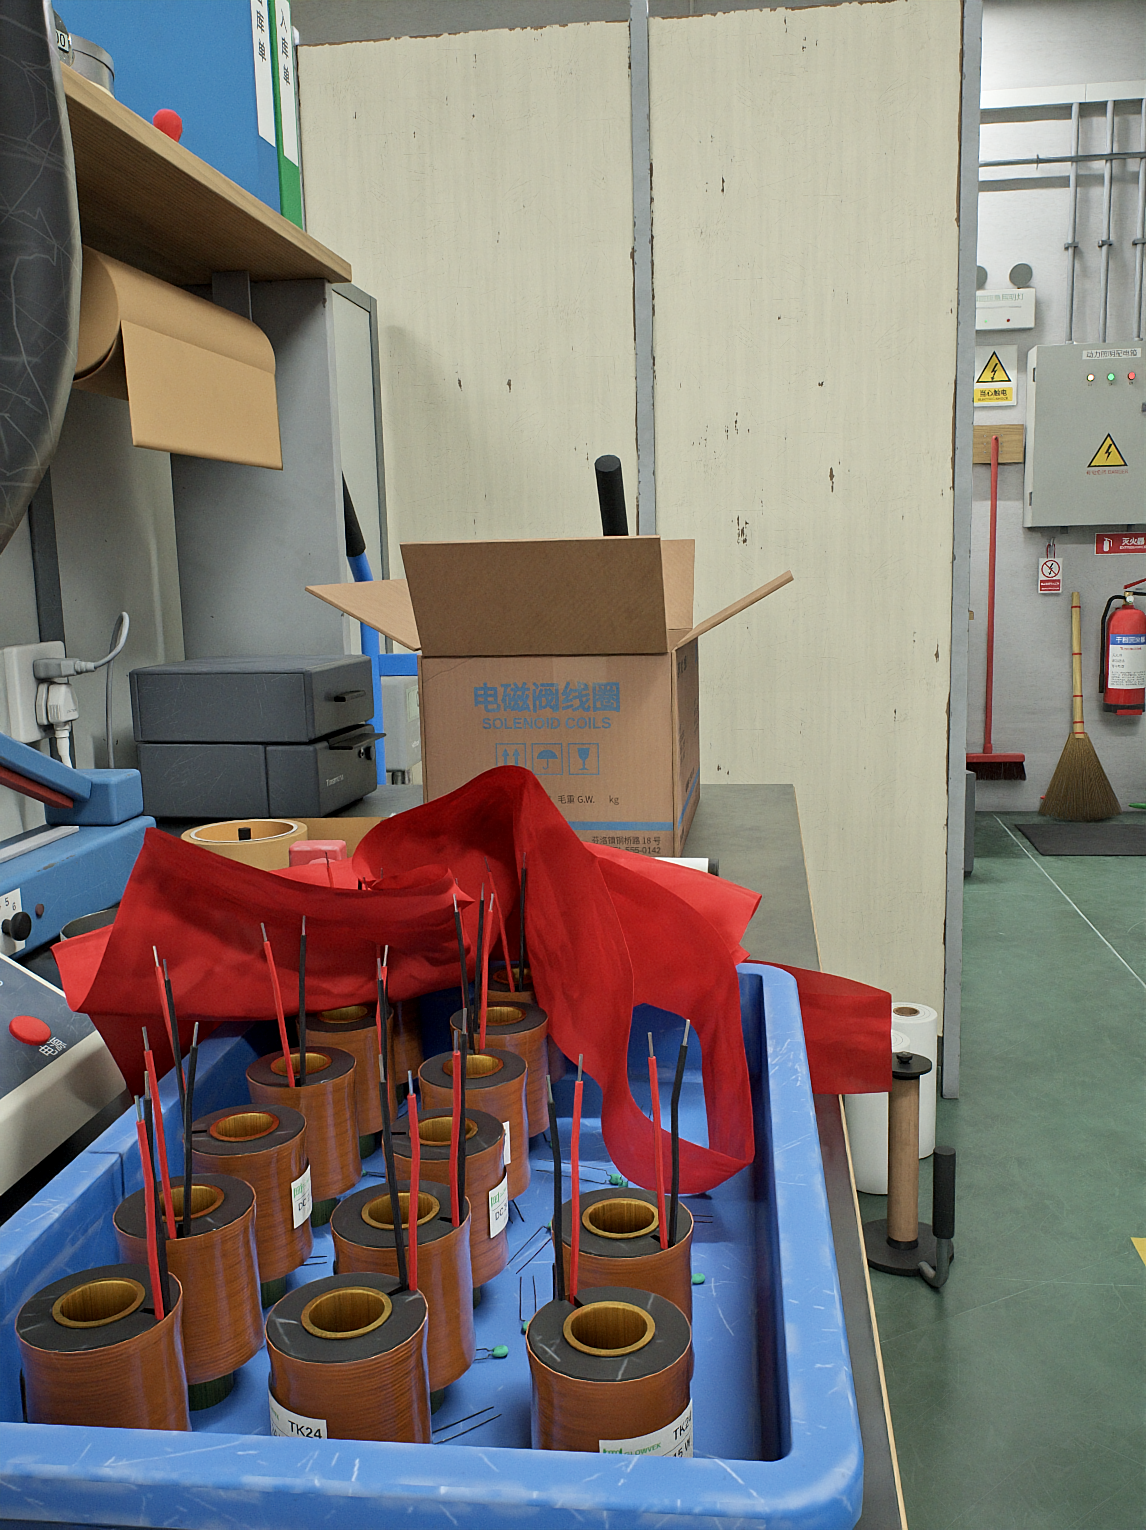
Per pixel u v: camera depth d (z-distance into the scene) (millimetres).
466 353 2404
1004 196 4830
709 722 2457
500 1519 279
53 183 186
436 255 2382
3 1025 577
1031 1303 1828
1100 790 4933
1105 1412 1596
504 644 1096
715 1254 472
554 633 1084
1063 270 4845
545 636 1086
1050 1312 1806
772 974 615
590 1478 283
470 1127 439
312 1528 284
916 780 2426
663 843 1114
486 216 2360
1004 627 5077
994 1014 2954
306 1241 446
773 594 2404
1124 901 3852
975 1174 2206
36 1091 553
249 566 1477
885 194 2270
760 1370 405
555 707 1108
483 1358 412
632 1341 331
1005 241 4854
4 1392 373
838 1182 549
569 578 1048
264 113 1215
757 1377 401
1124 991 3083
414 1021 597
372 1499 282
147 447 1071
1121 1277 1887
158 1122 367
